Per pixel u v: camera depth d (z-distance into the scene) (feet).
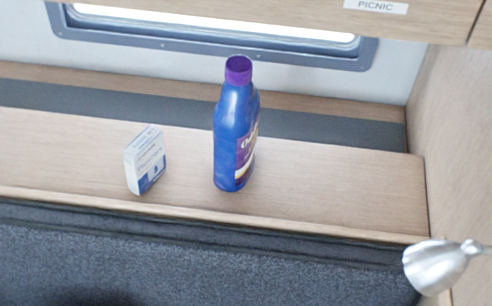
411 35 1.978
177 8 1.996
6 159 3.361
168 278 3.229
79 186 3.275
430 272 1.999
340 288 3.128
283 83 4.156
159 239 3.053
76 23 3.891
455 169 2.913
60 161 3.370
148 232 3.088
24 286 3.461
